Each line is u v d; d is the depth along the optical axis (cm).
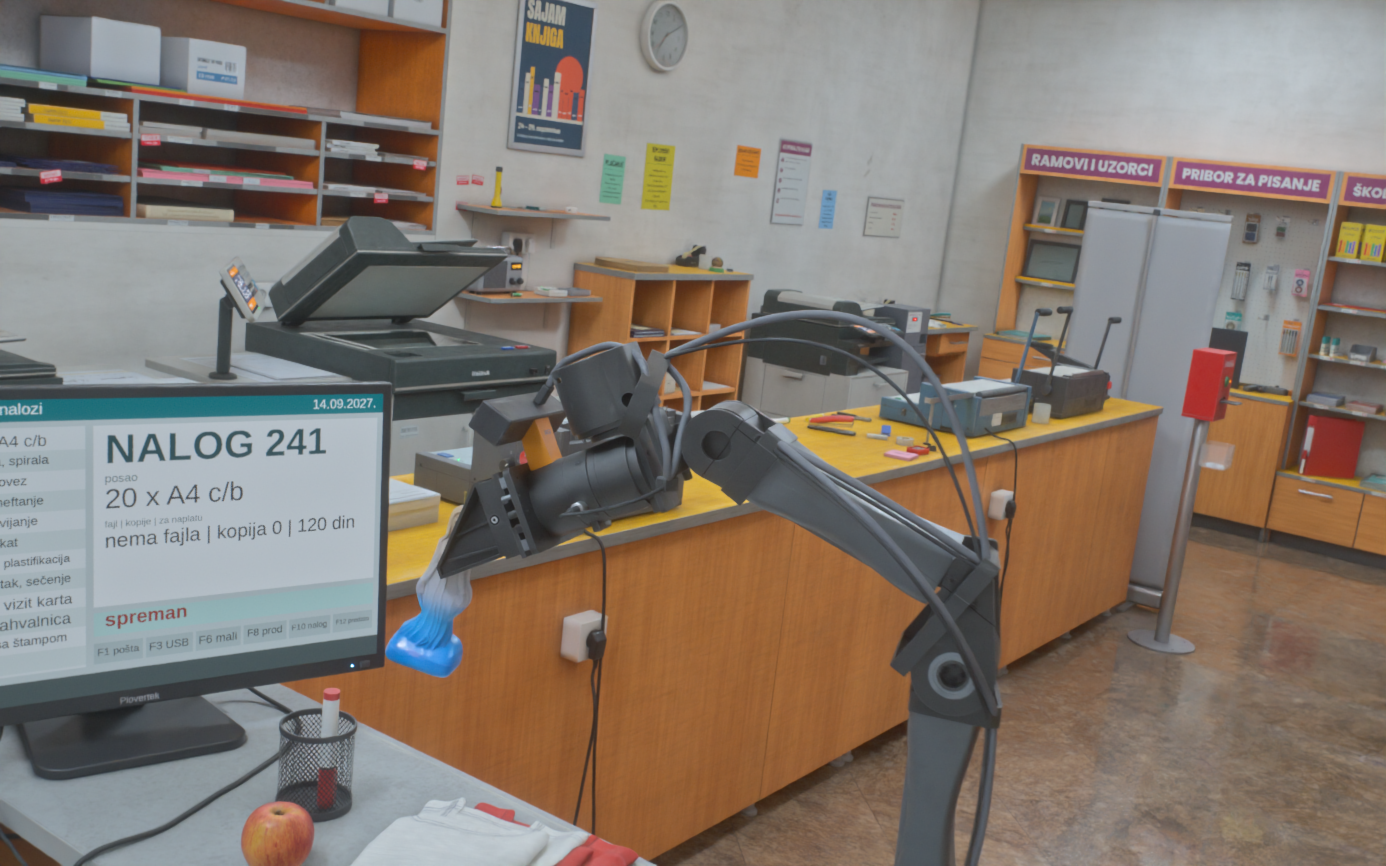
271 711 172.6
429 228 521.2
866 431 420.5
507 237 549.1
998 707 103.4
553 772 275.5
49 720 160.2
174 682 159.8
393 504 256.0
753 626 327.6
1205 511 750.7
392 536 253.8
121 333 426.0
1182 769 417.1
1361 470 740.3
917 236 839.0
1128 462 534.8
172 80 436.9
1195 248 561.4
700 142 643.9
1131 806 386.6
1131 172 768.6
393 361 411.4
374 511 173.0
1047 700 462.6
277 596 166.4
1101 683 485.5
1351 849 375.2
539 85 549.8
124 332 426.8
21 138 436.6
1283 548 728.2
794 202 718.5
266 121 487.6
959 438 101.1
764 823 351.4
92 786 148.6
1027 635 482.7
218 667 162.9
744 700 331.5
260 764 156.9
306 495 167.0
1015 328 848.7
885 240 807.5
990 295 857.6
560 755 276.2
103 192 427.9
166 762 156.0
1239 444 736.7
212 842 140.0
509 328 565.6
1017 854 350.2
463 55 515.1
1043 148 797.2
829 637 360.7
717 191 662.8
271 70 505.0
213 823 143.7
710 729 321.4
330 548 169.9
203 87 436.8
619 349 107.4
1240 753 435.1
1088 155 782.0
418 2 494.0
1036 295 838.7
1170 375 572.1
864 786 379.8
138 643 156.5
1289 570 681.6
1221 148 768.0
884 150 784.8
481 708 253.6
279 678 168.1
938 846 106.9
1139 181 766.5
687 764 316.3
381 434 172.2
